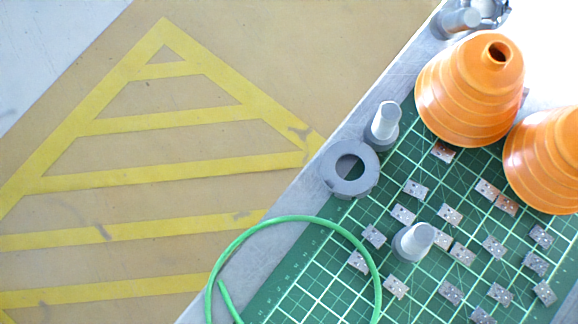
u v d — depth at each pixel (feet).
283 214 1.840
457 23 1.805
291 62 5.478
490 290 1.755
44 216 5.112
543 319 1.749
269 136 5.297
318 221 1.806
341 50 5.510
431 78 1.772
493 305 1.760
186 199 5.152
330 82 5.428
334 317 1.752
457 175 1.862
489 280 1.779
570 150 1.572
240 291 1.780
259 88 5.413
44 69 5.459
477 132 1.769
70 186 5.174
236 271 1.795
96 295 4.936
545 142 1.630
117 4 5.629
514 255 1.798
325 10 5.616
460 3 1.978
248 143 5.280
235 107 5.360
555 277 1.780
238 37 5.543
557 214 1.776
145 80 5.434
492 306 1.759
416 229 1.602
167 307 4.919
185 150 5.264
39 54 5.498
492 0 2.026
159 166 5.220
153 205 5.138
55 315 4.898
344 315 1.753
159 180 5.188
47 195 5.159
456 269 1.787
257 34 5.551
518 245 1.806
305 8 5.621
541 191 1.724
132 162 5.236
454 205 1.837
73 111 5.350
